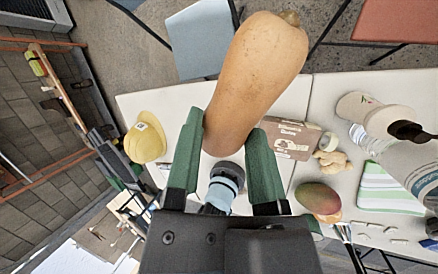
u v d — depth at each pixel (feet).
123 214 7.368
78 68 5.585
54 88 4.391
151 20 3.479
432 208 0.454
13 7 3.225
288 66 0.177
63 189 5.478
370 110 0.632
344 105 0.817
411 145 0.527
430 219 0.962
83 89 6.120
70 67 5.508
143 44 3.980
